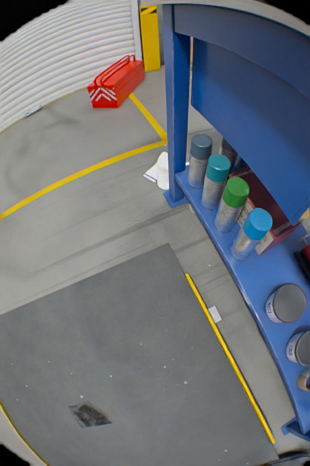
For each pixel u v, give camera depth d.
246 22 0.144
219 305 0.810
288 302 0.531
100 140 1.179
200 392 0.642
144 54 1.391
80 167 1.097
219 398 0.625
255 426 0.542
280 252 0.675
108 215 0.972
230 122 0.423
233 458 0.462
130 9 0.830
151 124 1.220
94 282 0.848
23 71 0.995
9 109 1.260
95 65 1.356
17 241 0.934
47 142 1.216
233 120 0.409
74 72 1.323
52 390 0.639
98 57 1.286
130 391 0.653
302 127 0.252
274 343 0.562
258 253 0.670
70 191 1.035
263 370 0.696
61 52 1.049
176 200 0.976
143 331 0.757
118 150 1.135
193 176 0.724
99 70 1.427
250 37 0.171
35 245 0.923
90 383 0.665
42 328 0.762
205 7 0.164
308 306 0.599
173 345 0.729
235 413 0.586
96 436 0.547
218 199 0.690
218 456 0.481
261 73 0.255
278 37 0.128
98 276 0.859
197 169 0.685
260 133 0.355
